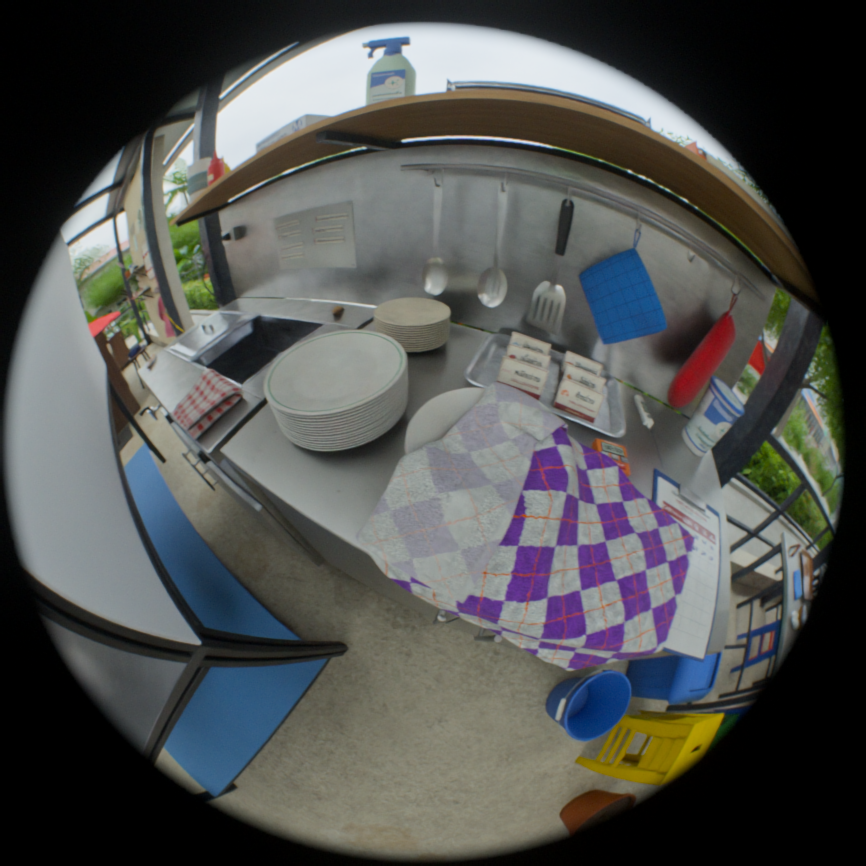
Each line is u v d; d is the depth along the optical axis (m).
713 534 0.278
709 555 0.254
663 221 0.221
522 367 0.477
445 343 0.616
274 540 1.130
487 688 0.736
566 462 0.293
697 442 0.396
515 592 0.250
